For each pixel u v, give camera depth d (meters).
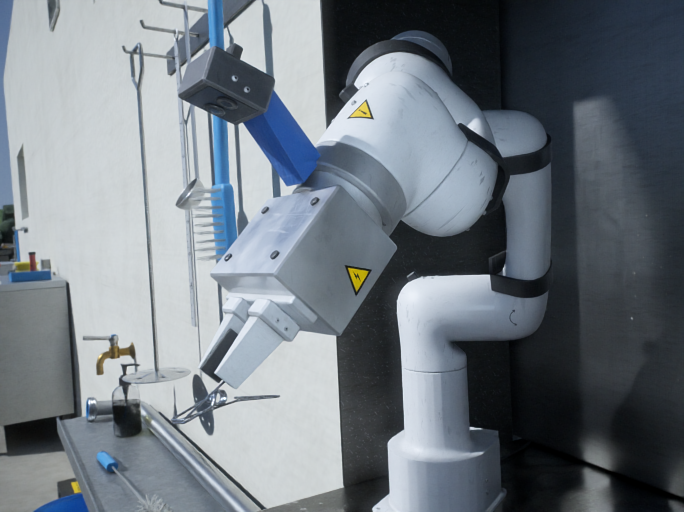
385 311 0.888
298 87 0.912
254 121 0.396
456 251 0.947
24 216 7.121
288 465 1.035
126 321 2.177
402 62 0.506
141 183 1.836
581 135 0.871
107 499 1.247
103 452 1.461
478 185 0.434
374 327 0.879
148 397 1.944
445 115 0.435
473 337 0.754
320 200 0.379
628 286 0.824
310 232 0.364
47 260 4.471
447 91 0.511
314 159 0.407
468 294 0.742
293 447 1.012
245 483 1.222
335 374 0.871
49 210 4.283
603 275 0.855
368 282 0.387
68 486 2.731
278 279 0.353
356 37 0.855
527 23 0.943
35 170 5.038
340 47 0.843
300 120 0.913
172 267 1.597
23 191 7.111
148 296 1.856
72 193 3.189
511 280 0.708
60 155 3.515
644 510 0.762
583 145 0.870
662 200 0.776
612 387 0.855
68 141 3.178
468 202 0.433
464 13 0.943
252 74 0.373
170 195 1.567
